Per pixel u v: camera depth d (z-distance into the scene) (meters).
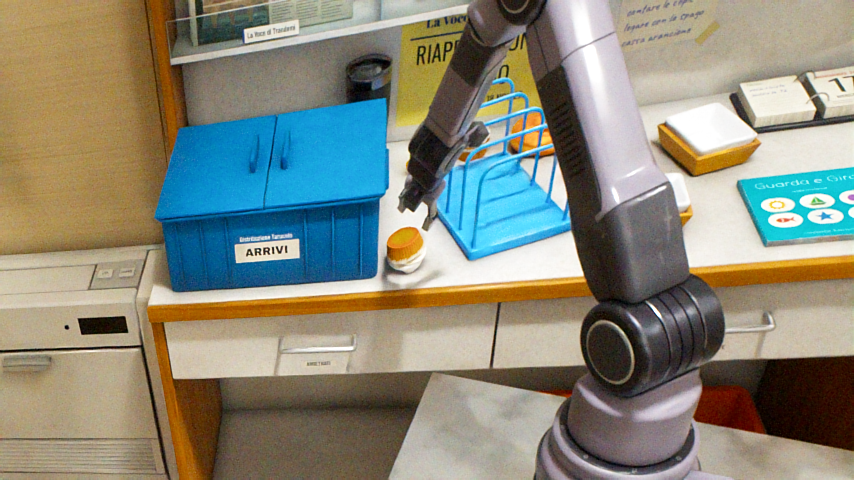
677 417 0.950
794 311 1.397
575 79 0.903
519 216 1.533
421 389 2.208
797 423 1.837
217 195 1.552
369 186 1.453
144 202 2.074
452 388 1.445
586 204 0.928
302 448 2.237
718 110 1.547
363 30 1.612
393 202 1.686
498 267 1.487
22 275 2.191
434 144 1.181
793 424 1.853
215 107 1.865
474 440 1.361
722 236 1.410
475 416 1.393
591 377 0.993
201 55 1.704
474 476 1.315
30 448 2.421
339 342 1.613
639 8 1.596
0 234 2.234
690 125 1.563
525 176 1.605
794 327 1.413
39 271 2.185
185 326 1.671
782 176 1.454
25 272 2.197
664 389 0.945
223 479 2.229
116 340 2.091
